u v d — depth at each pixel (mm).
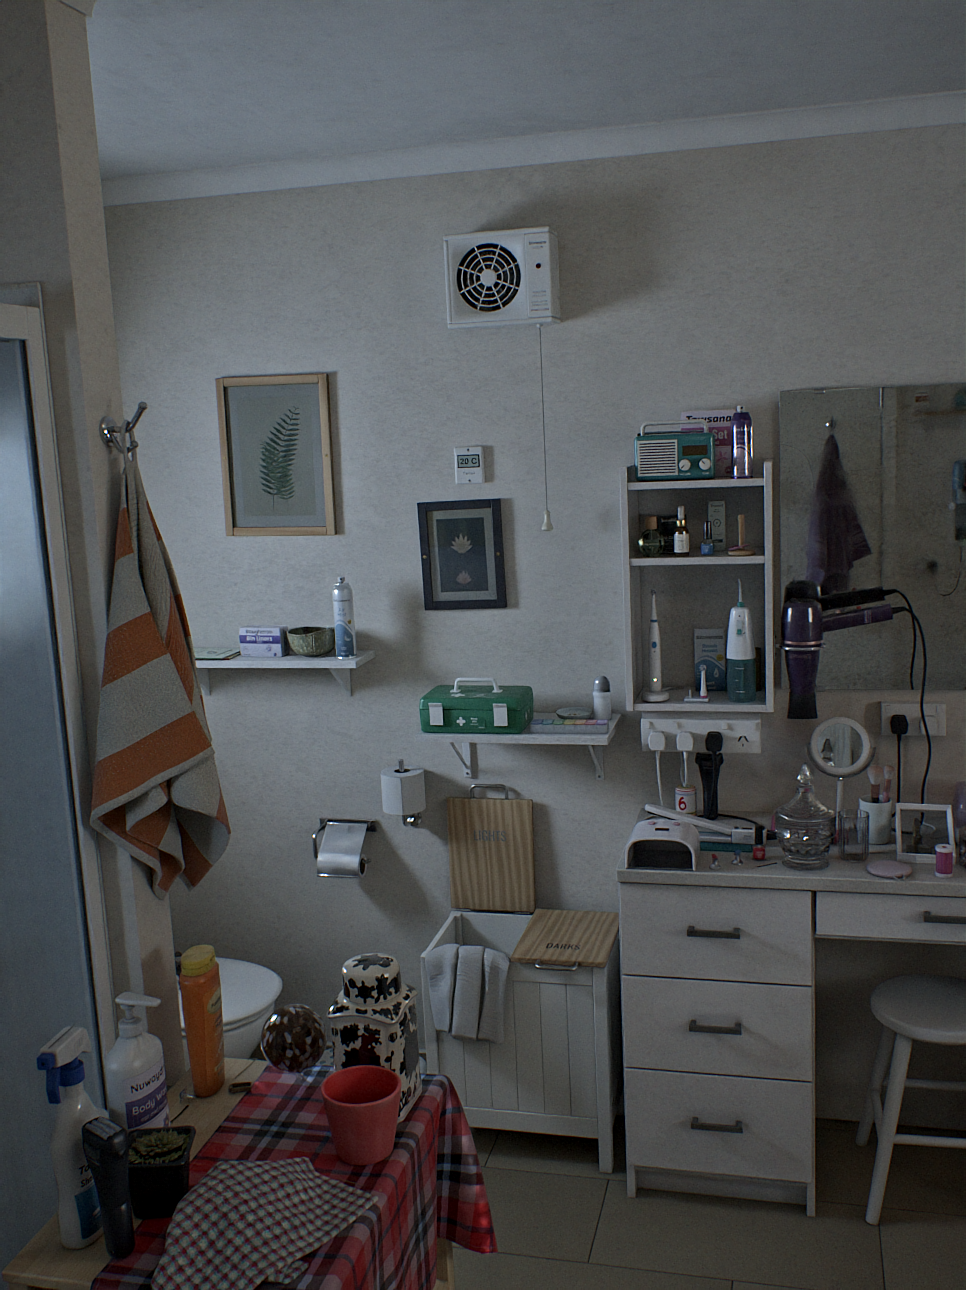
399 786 3176
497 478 3101
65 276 1723
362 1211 1586
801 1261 2665
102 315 1794
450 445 3115
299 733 3353
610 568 3073
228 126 2668
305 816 3393
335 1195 1623
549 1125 3023
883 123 2746
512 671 3180
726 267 2885
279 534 3247
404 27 2054
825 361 2870
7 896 1919
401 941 3390
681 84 2501
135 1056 1661
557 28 2098
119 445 1802
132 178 3132
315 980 3475
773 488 2893
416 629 3222
